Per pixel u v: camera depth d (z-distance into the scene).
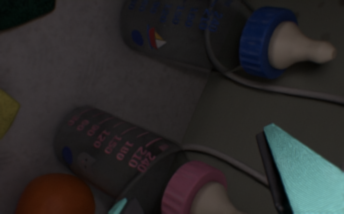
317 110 0.393
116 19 0.341
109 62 0.348
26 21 0.260
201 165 0.257
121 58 0.356
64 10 0.304
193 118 0.475
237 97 0.448
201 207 0.242
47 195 0.284
